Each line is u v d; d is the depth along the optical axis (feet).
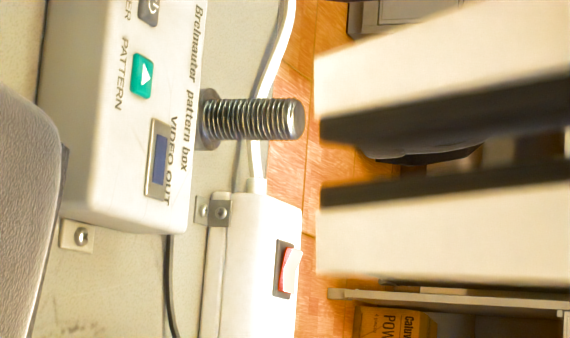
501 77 0.222
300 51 9.155
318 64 0.265
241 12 1.985
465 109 0.234
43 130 1.188
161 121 1.482
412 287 11.752
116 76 1.371
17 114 1.144
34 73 1.387
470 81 0.229
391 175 11.733
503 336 10.910
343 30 10.202
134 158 1.414
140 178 1.429
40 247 1.177
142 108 1.433
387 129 0.249
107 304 1.556
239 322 1.801
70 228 1.454
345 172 10.282
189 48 1.559
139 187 1.427
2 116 1.116
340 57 0.259
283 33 2.107
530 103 0.223
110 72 1.360
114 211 1.373
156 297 1.691
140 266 1.644
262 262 1.813
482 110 0.231
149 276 1.670
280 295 1.868
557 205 0.210
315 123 9.507
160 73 1.478
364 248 0.248
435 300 9.351
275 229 1.857
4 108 1.122
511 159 11.218
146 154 1.443
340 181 10.147
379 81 0.249
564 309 8.960
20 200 1.141
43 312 1.409
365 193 0.252
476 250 0.223
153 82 1.460
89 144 1.341
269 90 2.111
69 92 1.365
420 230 0.235
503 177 0.226
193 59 1.568
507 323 10.920
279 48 2.082
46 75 1.383
